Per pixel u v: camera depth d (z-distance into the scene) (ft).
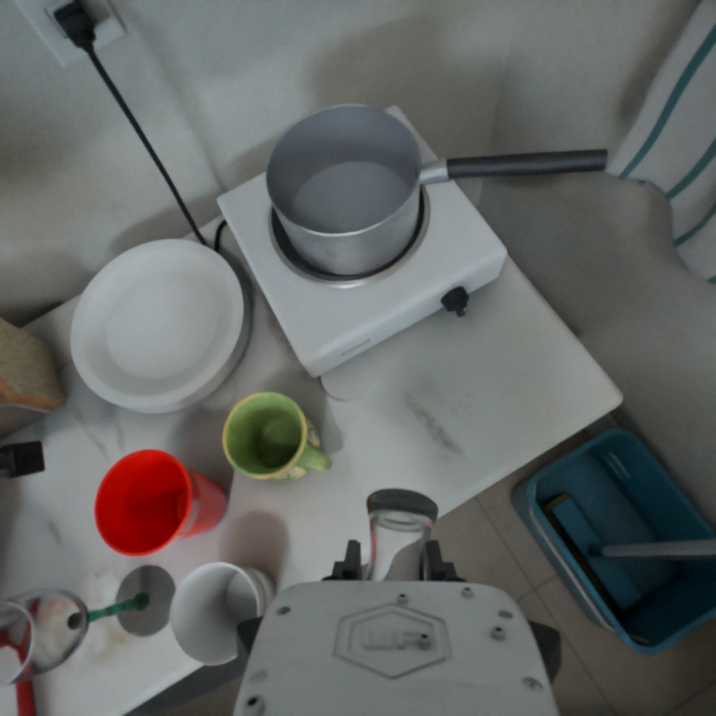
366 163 1.962
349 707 0.443
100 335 2.076
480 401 1.901
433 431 1.887
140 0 1.545
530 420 1.855
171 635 1.771
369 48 2.135
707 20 1.361
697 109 1.568
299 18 1.861
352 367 2.009
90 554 1.898
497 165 1.542
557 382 1.888
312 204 1.932
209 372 1.919
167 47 1.703
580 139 2.464
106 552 1.893
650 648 2.947
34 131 1.705
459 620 0.574
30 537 1.949
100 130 1.822
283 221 1.652
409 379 1.963
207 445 1.979
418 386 1.950
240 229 2.003
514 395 1.892
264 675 0.502
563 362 1.909
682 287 2.372
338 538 1.806
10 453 1.429
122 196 2.109
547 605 3.767
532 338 1.955
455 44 2.370
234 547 1.841
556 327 1.957
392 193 1.902
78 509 1.961
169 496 1.858
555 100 2.477
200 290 2.100
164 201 2.248
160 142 1.990
